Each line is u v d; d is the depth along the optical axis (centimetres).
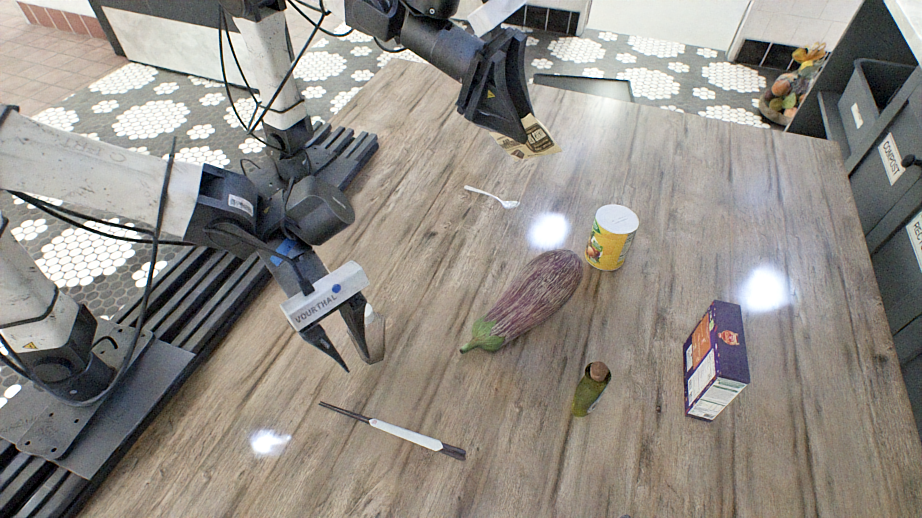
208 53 261.9
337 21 335.6
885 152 116.2
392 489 65.0
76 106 258.3
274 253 47.1
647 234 98.3
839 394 75.1
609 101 133.0
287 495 64.3
